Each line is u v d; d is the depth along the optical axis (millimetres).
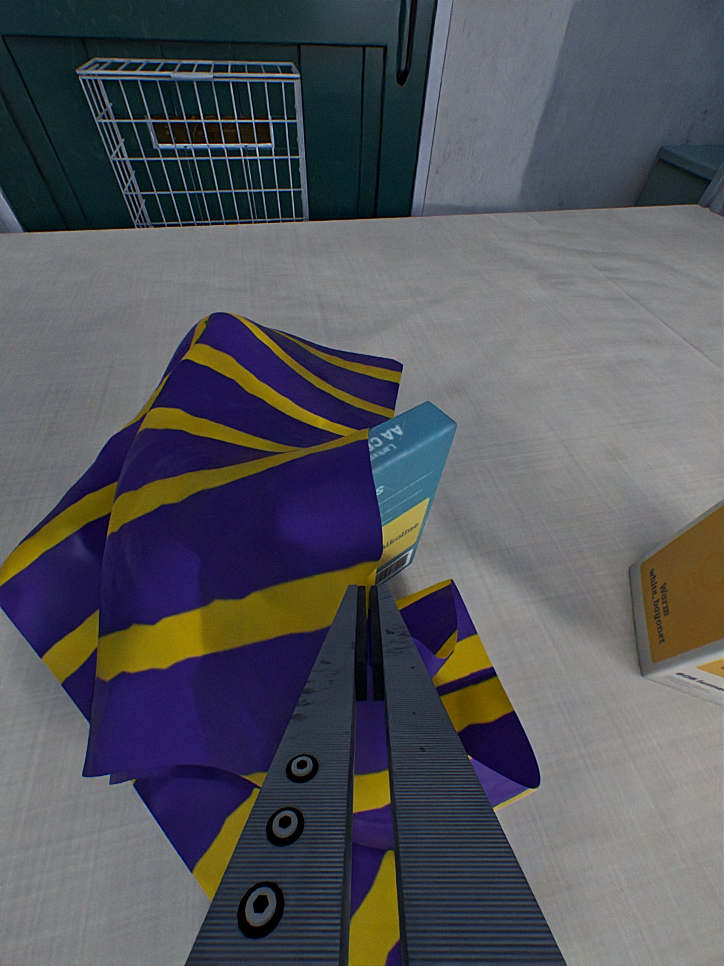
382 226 501
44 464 247
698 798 154
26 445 256
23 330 335
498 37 761
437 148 881
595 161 961
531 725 168
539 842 145
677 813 151
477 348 340
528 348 342
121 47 699
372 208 970
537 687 177
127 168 830
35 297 368
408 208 969
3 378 296
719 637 143
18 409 276
